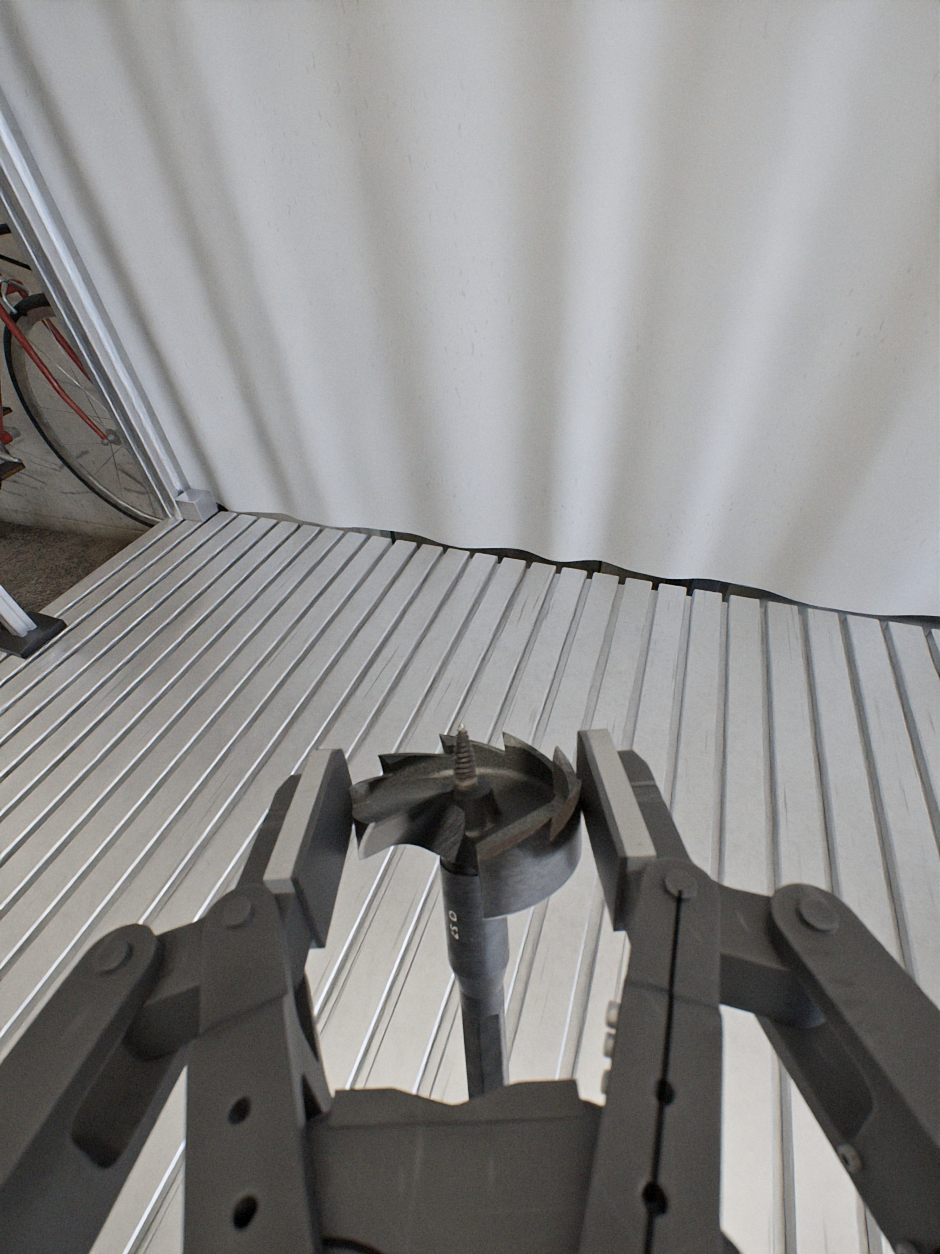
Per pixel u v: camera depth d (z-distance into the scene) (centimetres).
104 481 201.2
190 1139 5.7
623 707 49.2
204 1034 6.8
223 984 7.7
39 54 47.6
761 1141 28.0
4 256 136.7
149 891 40.1
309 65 42.1
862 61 32.2
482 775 15.5
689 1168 5.2
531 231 44.3
